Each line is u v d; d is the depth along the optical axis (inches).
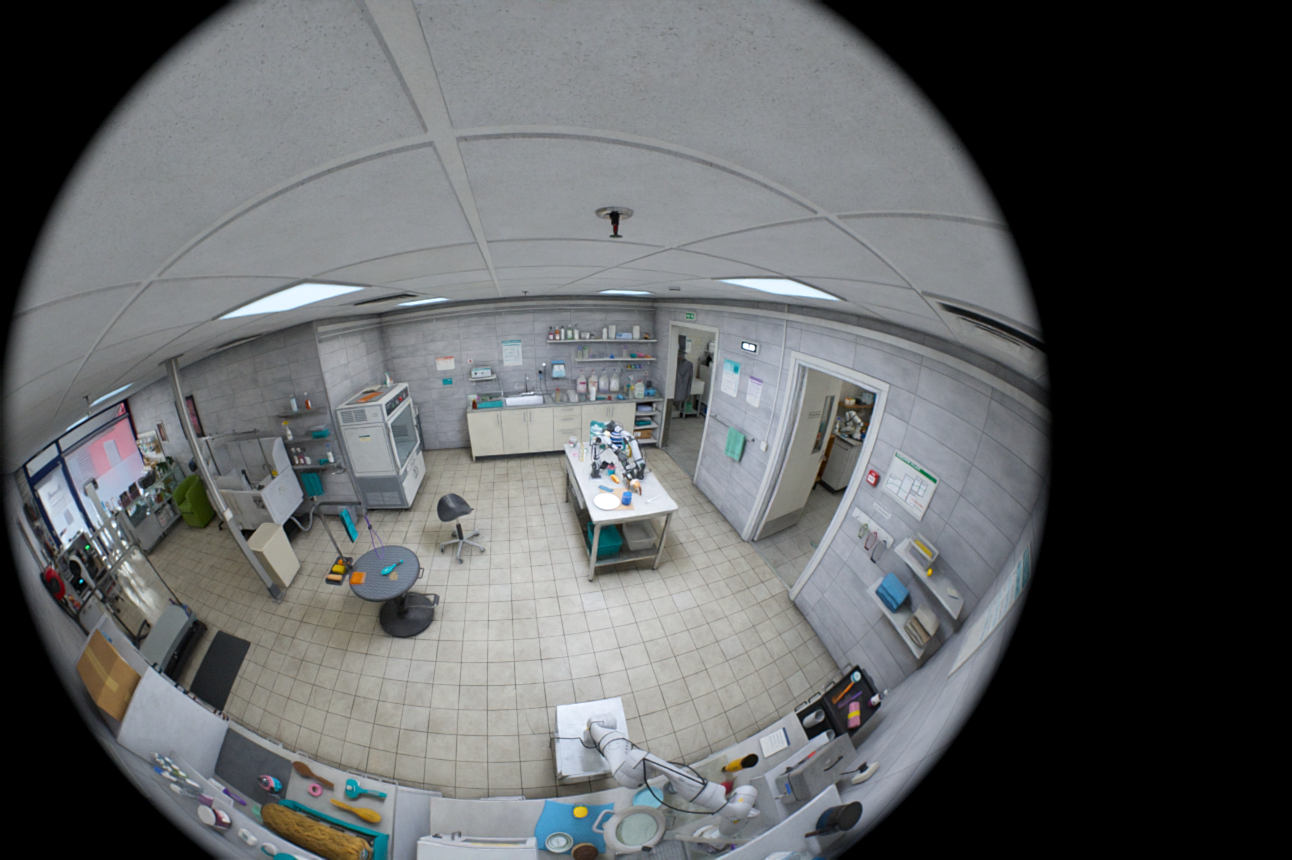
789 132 4.16
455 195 15.60
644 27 2.00
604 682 64.76
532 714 57.43
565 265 51.56
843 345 53.54
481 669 71.18
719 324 117.14
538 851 11.98
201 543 102.42
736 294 80.08
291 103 3.17
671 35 2.02
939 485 21.92
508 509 145.82
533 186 15.00
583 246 34.18
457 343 184.30
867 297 24.04
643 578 99.77
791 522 106.27
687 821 12.27
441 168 11.32
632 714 53.84
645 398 183.91
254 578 91.59
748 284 49.05
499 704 60.50
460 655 75.52
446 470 183.97
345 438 126.79
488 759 44.73
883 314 30.07
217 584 81.38
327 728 44.42
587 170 12.45
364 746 42.65
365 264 31.07
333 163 8.19
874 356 42.54
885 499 40.40
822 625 54.34
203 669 41.81
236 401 111.00
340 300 62.02
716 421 129.99
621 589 96.55
